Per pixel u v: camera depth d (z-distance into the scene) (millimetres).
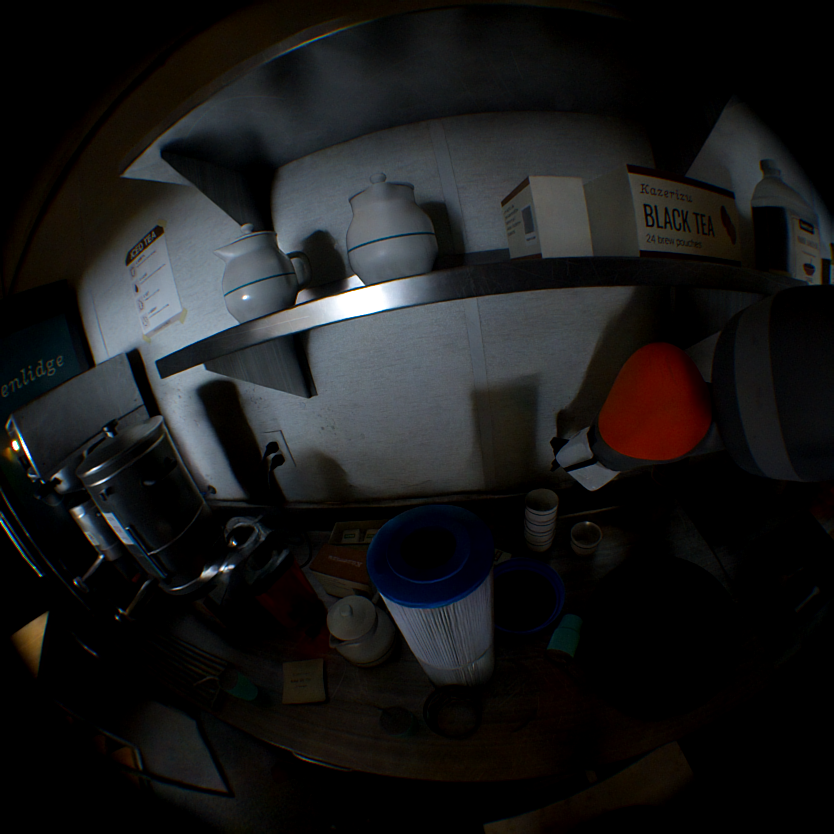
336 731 333
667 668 289
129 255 527
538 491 614
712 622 312
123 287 574
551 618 466
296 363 612
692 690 228
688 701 215
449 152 412
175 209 476
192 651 461
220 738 711
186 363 328
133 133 341
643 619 395
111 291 581
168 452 484
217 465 819
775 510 448
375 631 437
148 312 606
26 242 427
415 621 242
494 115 364
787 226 184
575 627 408
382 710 308
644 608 414
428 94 294
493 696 367
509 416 637
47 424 356
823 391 57
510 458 683
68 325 568
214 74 296
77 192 396
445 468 716
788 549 334
